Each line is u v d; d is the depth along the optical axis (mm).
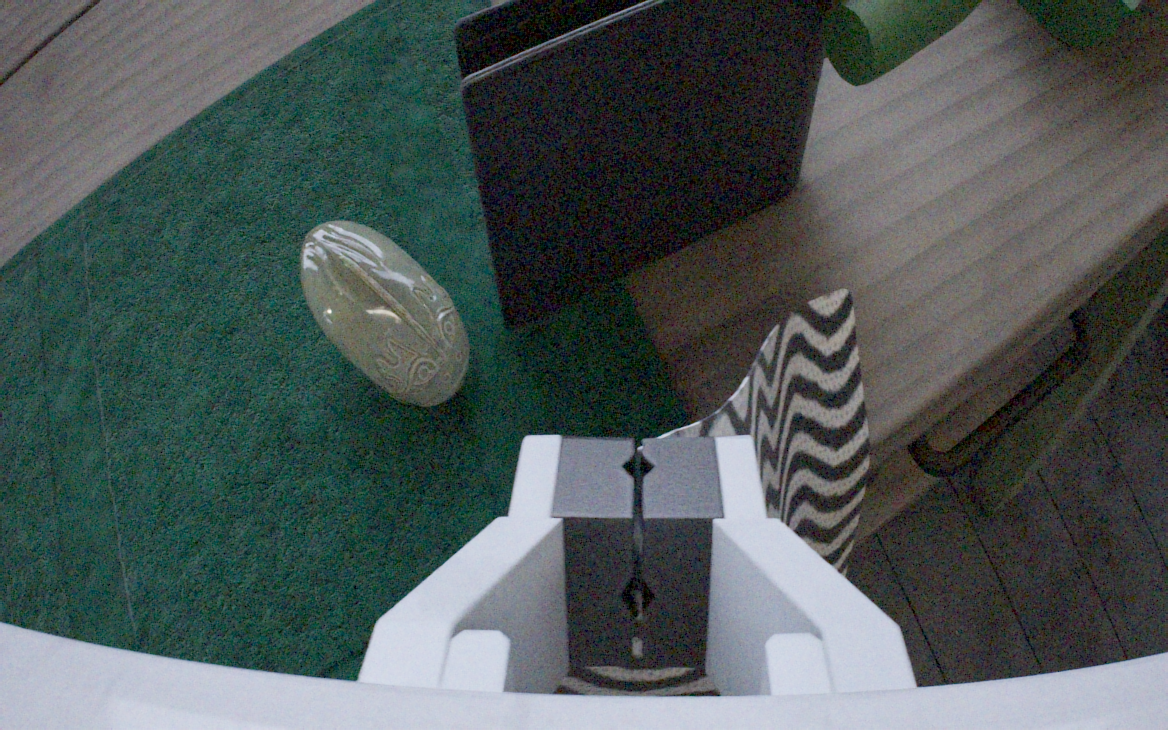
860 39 217
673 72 221
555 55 200
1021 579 1052
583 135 224
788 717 58
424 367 257
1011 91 302
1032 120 296
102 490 277
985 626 1037
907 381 264
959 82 306
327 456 272
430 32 336
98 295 309
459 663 74
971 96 303
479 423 271
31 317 310
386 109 323
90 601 261
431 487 265
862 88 309
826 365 248
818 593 79
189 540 266
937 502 1108
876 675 70
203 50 358
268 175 318
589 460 101
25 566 268
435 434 271
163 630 256
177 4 374
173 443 281
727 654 93
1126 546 1043
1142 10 314
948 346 267
